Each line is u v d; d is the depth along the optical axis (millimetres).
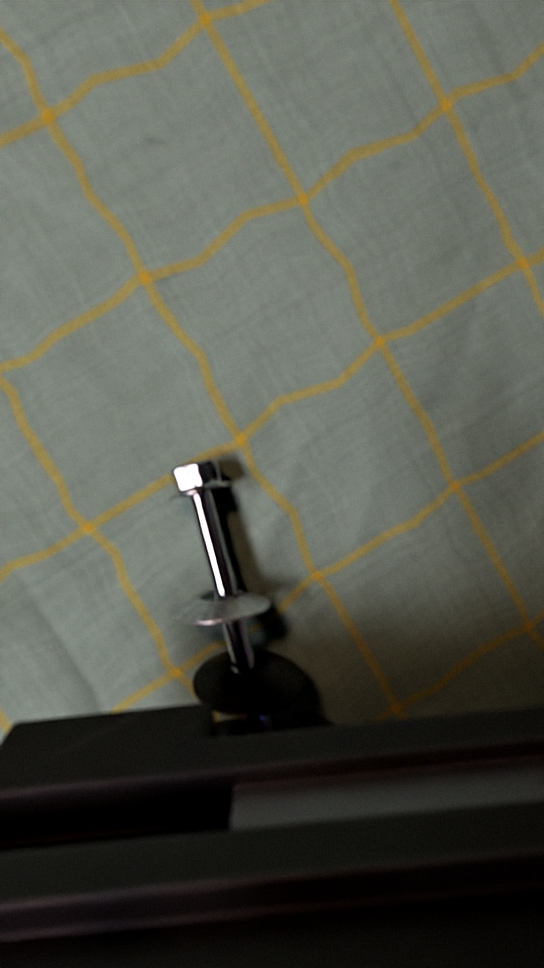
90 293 129
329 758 78
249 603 123
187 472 124
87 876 64
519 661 150
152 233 130
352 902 62
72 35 124
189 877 63
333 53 132
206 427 134
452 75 136
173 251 131
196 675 129
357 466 140
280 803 75
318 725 129
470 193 139
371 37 133
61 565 133
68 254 128
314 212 134
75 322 129
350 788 76
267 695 120
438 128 136
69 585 133
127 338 131
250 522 136
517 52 137
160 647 136
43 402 129
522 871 62
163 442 133
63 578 133
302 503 139
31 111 124
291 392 137
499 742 78
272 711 118
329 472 139
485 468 144
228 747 83
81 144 126
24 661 133
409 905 61
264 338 135
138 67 127
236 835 67
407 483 142
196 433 134
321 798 75
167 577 134
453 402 142
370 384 139
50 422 130
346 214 135
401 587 144
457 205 138
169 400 133
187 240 131
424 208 137
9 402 128
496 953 56
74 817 83
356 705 145
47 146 125
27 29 123
